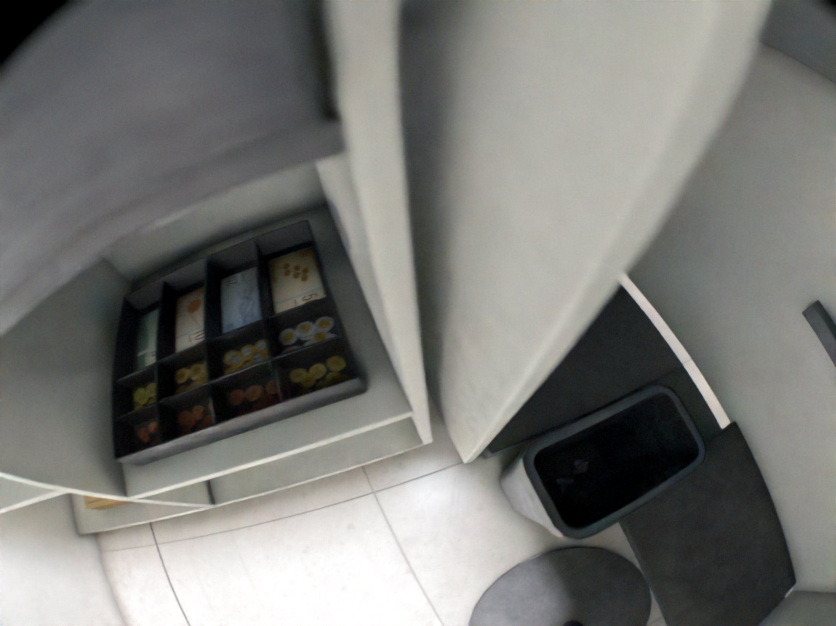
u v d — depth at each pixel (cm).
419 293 34.1
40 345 23.3
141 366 40.9
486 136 10.2
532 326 14.1
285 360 39.5
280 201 52.7
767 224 37.4
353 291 48.1
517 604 52.0
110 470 31.1
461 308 22.7
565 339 13.6
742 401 56.7
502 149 9.9
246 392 39.9
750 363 52.3
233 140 5.9
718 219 46.8
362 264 23.7
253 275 49.0
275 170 8.7
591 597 51.4
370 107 7.9
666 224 59.6
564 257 9.9
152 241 45.1
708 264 54.2
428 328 37.3
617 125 5.4
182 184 7.4
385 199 11.8
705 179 44.5
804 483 41.4
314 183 52.3
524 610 51.1
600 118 5.6
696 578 44.2
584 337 70.6
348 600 53.2
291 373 41.3
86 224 5.3
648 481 42.3
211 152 5.9
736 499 51.3
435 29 8.2
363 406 40.2
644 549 48.2
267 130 6.2
